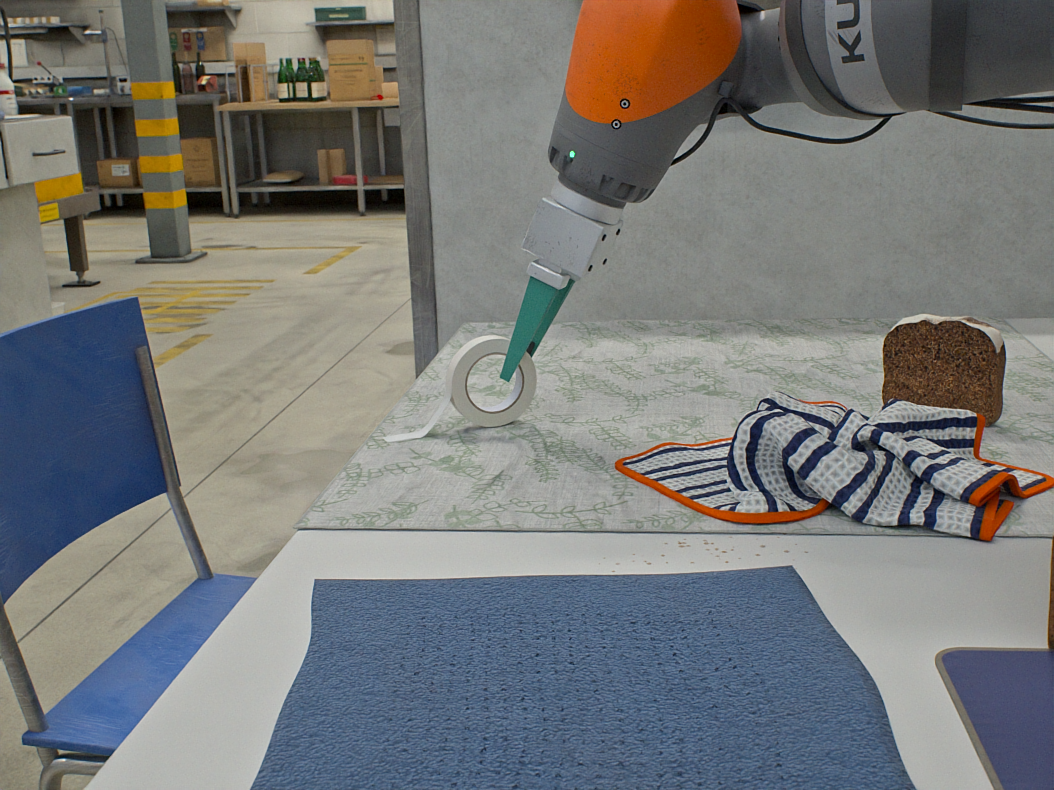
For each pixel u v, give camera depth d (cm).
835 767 58.4
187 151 949.9
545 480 100.1
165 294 630.6
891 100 90.8
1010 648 69.8
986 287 201.4
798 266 204.2
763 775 58.1
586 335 151.5
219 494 331.6
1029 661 68.2
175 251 736.0
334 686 67.6
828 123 197.9
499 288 211.1
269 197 1004.9
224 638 75.0
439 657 70.7
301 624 76.5
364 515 93.9
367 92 911.5
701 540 87.2
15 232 425.2
